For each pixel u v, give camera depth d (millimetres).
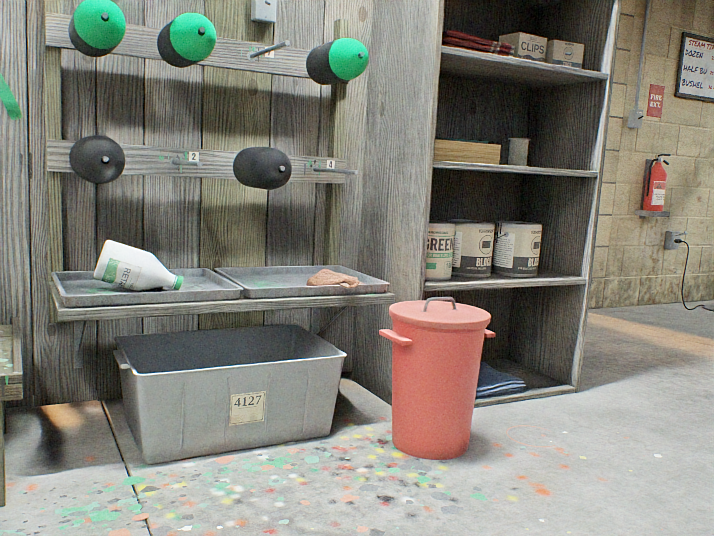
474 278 2307
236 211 2230
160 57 1970
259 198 2261
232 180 2207
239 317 2294
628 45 4014
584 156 2456
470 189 2638
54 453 1773
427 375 1815
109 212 2038
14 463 1703
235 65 2079
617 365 2937
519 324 2790
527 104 2707
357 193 2437
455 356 1803
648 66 4125
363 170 2434
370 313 2386
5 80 1854
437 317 1831
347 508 1570
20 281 1951
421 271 2093
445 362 1802
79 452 1787
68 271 1937
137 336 2034
